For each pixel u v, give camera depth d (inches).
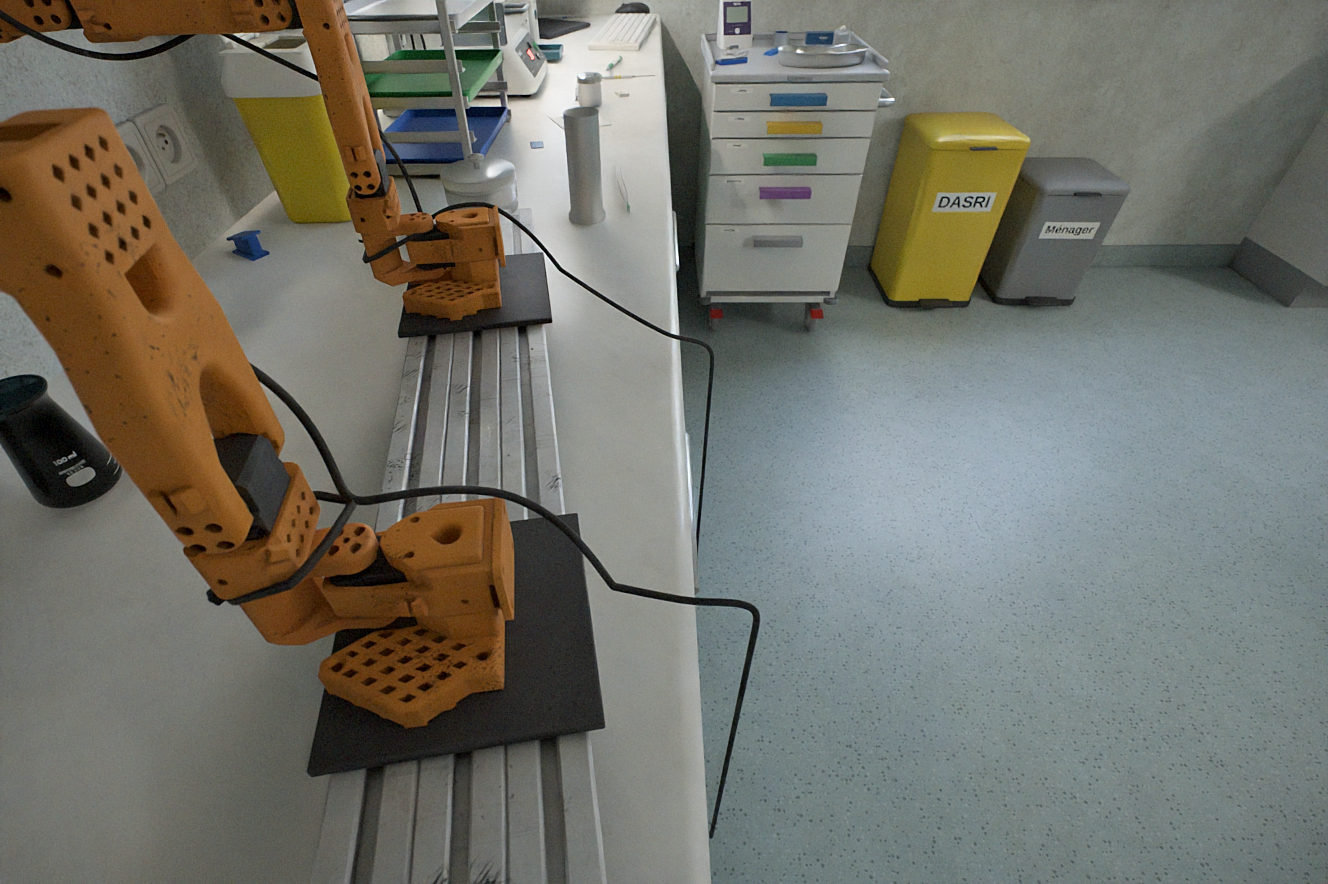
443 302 22.17
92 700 14.26
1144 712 48.67
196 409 8.48
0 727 13.84
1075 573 58.22
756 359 84.11
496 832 10.74
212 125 31.94
